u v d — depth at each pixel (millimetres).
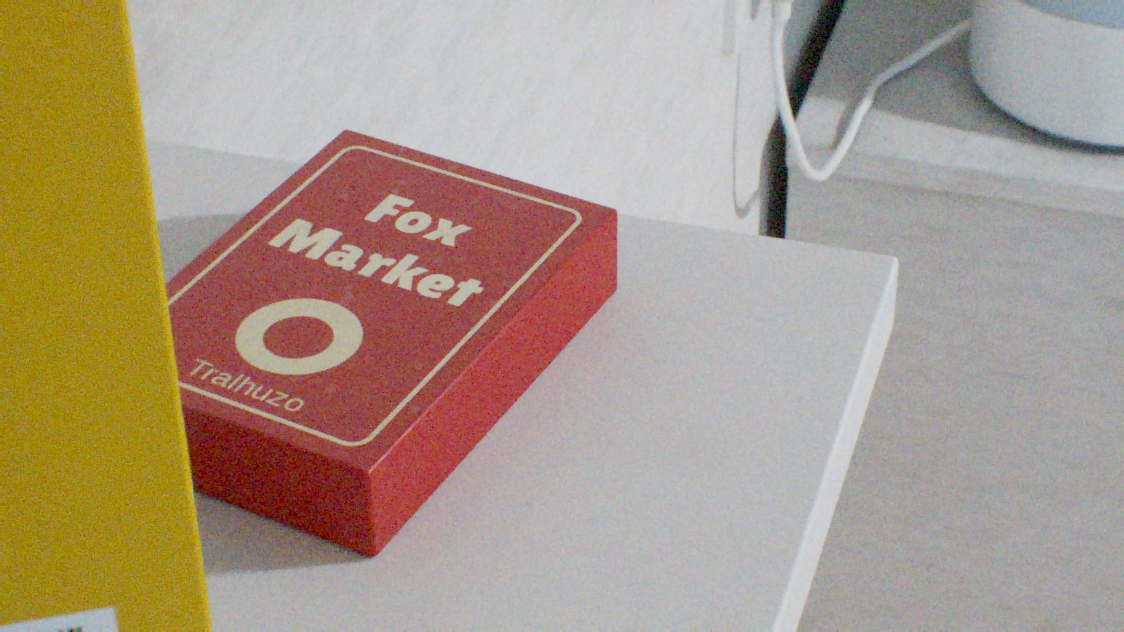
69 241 303
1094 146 1456
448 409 432
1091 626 1635
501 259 462
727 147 1374
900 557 1649
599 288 478
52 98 291
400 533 429
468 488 438
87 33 287
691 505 434
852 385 462
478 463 444
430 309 449
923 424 1578
